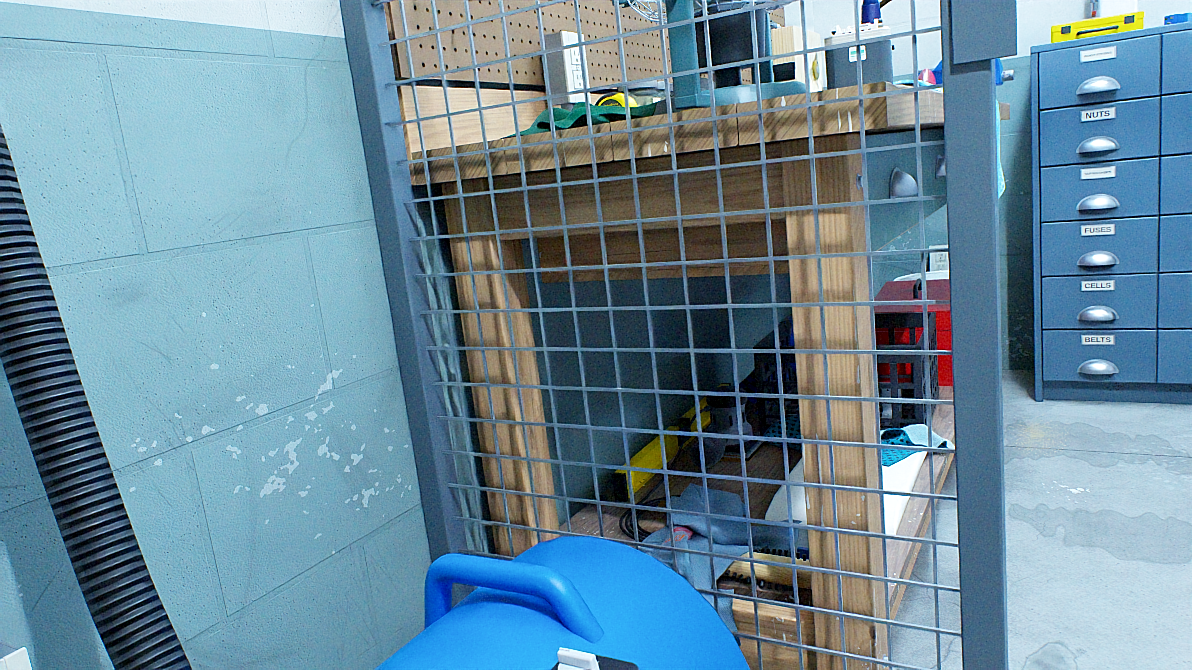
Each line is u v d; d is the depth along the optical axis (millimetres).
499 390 1203
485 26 1274
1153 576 1515
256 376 944
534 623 795
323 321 1028
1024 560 1623
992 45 701
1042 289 2441
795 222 934
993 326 754
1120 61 2226
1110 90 2252
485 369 1090
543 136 1026
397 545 1139
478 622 806
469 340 1211
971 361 770
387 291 1120
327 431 1033
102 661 794
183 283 867
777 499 1389
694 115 923
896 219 1151
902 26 2813
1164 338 2316
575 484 1542
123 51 814
